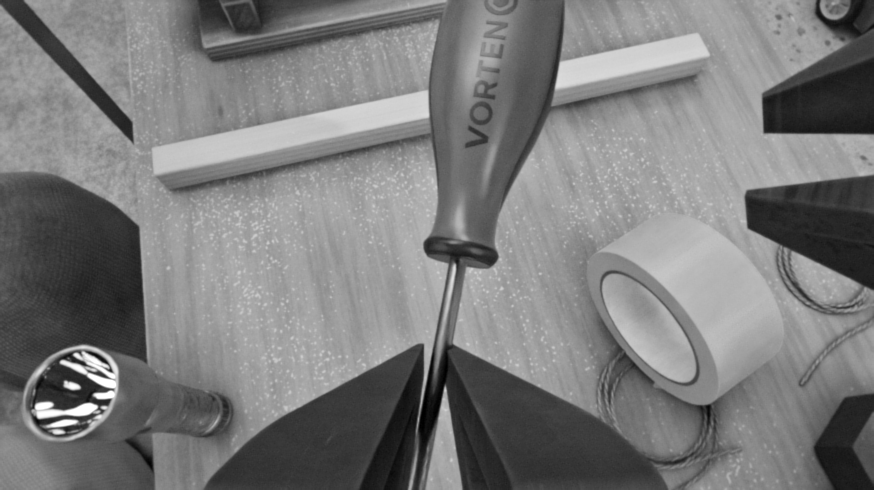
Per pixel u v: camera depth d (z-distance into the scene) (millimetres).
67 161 1266
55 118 1309
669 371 349
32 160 1265
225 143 416
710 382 301
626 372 381
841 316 397
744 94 467
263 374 378
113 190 1241
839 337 391
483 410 93
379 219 421
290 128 421
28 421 224
